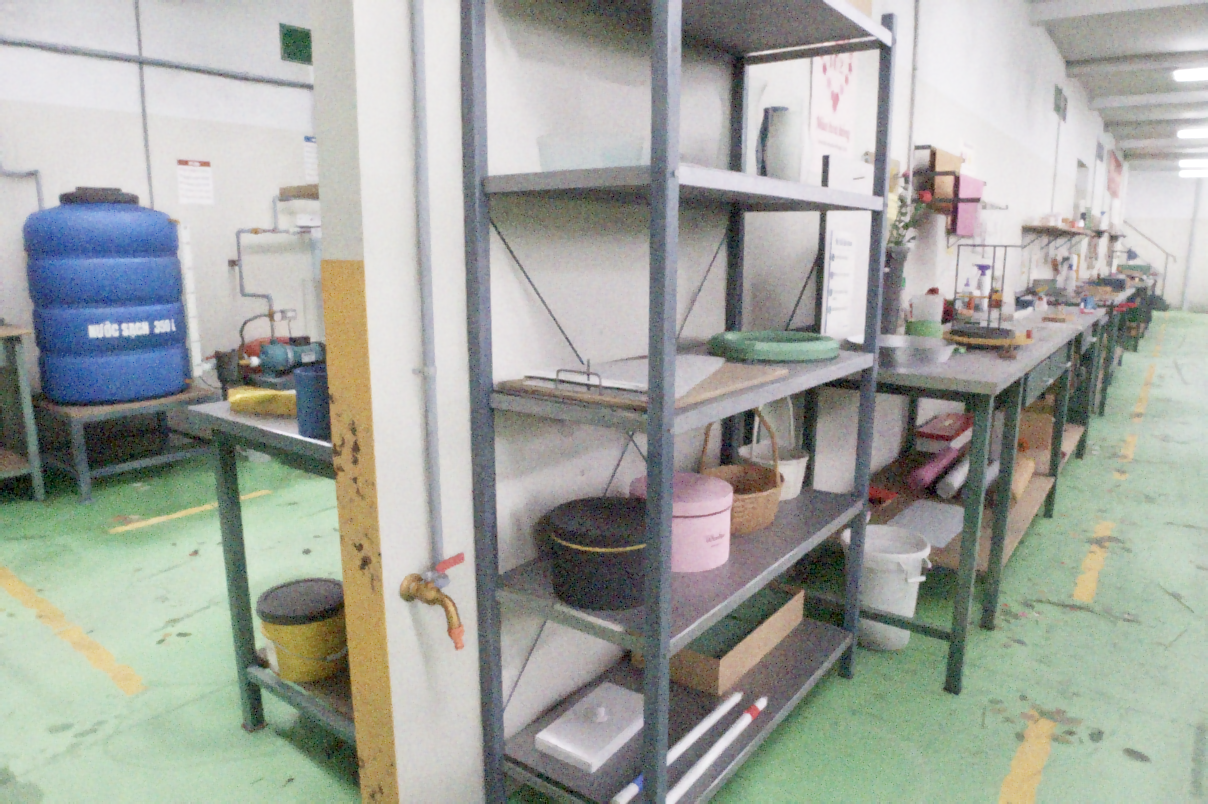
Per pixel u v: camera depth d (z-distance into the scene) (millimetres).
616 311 1866
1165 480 4166
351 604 1467
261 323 5207
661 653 1334
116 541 3237
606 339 1848
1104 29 5949
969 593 2094
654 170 1187
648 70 1852
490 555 1561
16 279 4029
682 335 2120
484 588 1574
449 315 1450
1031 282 6649
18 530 3337
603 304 1822
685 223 2065
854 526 2163
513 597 1552
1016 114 5407
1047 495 3576
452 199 1421
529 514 1701
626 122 1808
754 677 1982
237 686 2178
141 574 2914
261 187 5084
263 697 2128
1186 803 1691
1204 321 14027
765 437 2626
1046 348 2591
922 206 2580
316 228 5285
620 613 1463
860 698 2147
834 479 3221
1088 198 9656
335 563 3052
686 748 1683
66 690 2126
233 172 4919
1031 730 1984
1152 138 11590
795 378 1658
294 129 5217
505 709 1692
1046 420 3993
